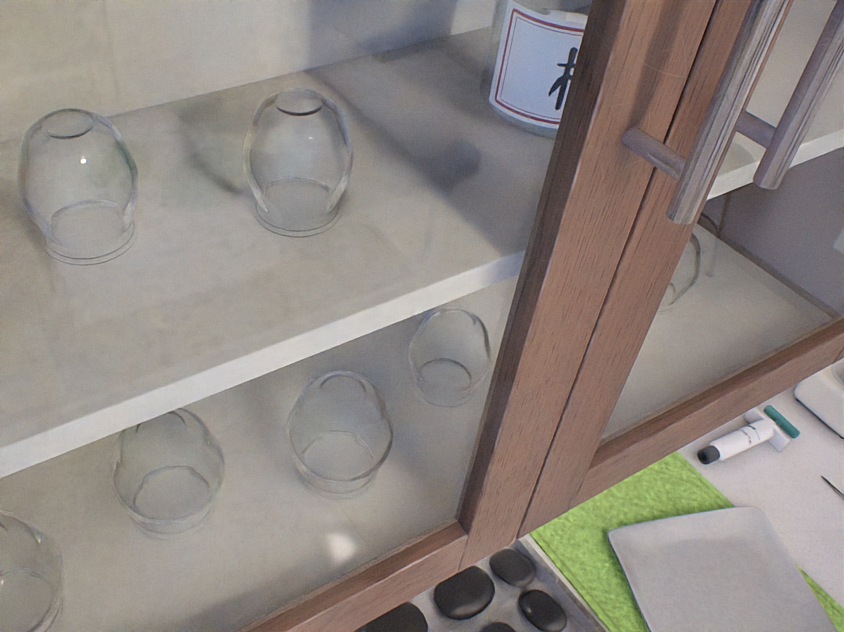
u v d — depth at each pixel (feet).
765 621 3.657
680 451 4.386
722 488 4.222
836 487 4.253
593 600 3.730
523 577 3.719
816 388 4.506
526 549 3.844
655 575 3.801
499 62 1.681
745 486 4.236
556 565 3.855
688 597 3.727
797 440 4.471
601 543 3.946
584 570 3.838
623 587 3.782
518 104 1.683
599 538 3.966
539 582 3.785
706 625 3.633
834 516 4.123
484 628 3.557
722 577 3.807
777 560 3.872
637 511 4.086
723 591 3.755
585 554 3.899
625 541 3.902
